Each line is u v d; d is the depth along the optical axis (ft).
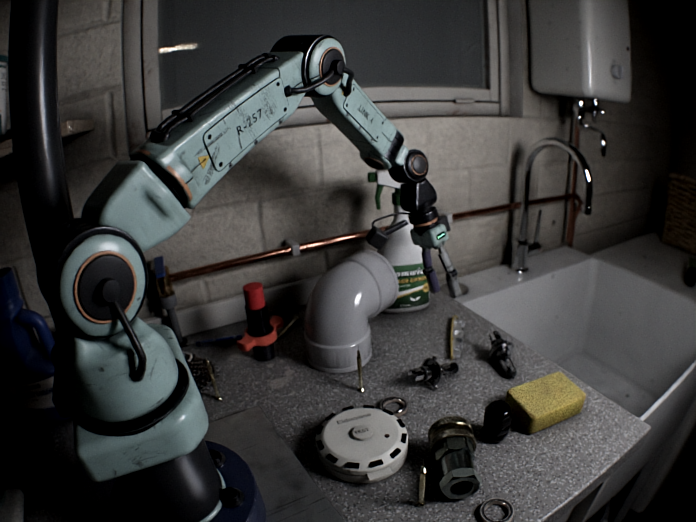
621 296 3.593
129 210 0.844
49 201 0.922
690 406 2.888
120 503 1.109
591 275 3.850
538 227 3.531
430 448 1.554
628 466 2.235
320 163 2.615
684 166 4.850
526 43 3.028
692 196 3.747
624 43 2.691
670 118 4.630
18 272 1.842
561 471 1.481
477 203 3.360
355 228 2.906
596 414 1.754
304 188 2.625
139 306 0.904
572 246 4.119
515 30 3.014
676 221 4.051
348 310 2.081
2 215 1.685
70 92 1.688
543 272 3.536
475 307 3.173
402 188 2.118
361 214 2.890
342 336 2.095
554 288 3.617
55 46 0.804
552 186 3.751
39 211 0.907
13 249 1.785
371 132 1.717
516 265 3.532
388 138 1.861
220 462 1.340
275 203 2.567
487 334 2.455
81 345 0.781
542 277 3.480
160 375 0.931
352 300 2.092
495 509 1.357
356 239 2.784
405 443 1.594
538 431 1.707
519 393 1.792
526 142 3.398
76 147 1.827
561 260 3.768
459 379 2.089
